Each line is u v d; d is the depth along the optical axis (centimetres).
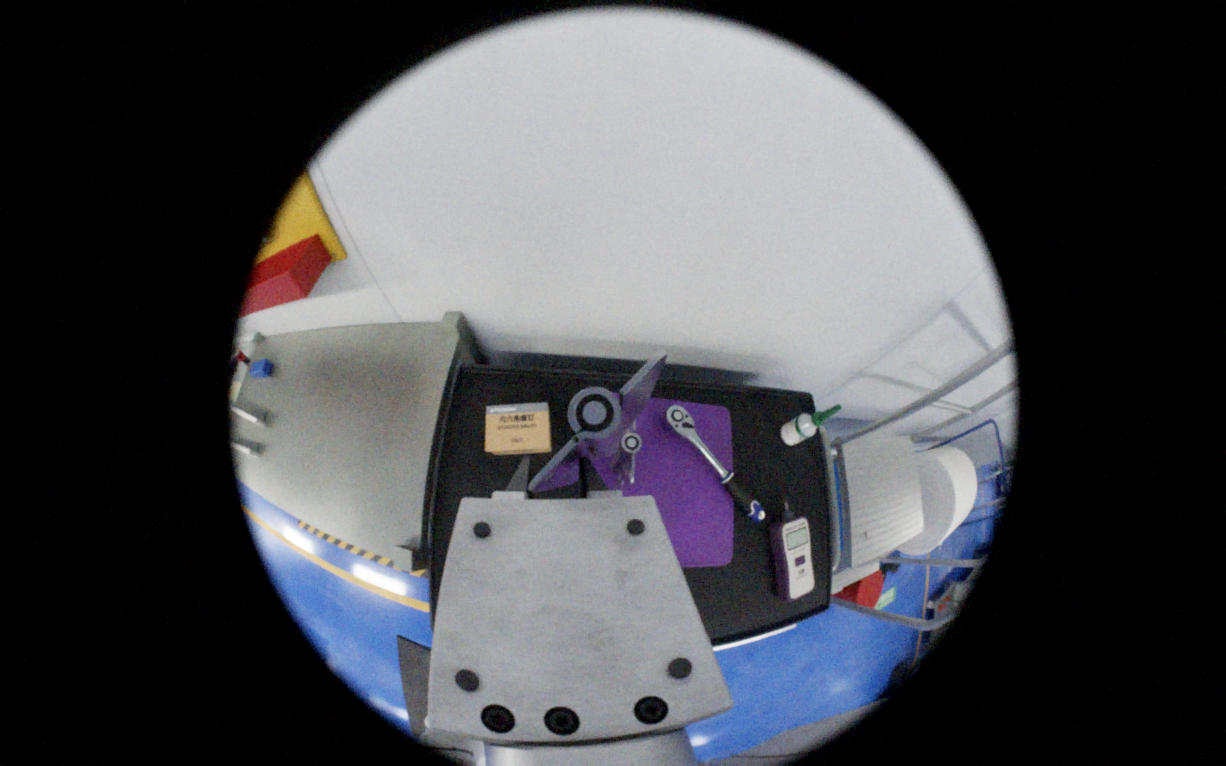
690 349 59.9
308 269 22.3
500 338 56.1
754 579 40.2
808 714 83.1
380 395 41.5
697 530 42.5
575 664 5.2
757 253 35.7
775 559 41.2
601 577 7.8
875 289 36.8
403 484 36.9
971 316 32.5
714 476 46.4
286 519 84.1
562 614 6.5
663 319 51.2
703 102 17.2
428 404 42.7
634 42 11.3
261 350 37.0
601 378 50.4
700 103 17.4
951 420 60.1
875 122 12.1
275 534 75.7
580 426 12.2
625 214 31.6
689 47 11.4
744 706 90.2
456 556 7.4
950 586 108.9
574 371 48.8
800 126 17.0
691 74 14.3
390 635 81.4
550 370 48.2
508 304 46.8
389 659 74.1
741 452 48.9
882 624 111.3
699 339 56.5
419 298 42.6
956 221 16.7
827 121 15.1
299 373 38.6
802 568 38.4
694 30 9.4
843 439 73.5
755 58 11.0
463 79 12.4
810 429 47.7
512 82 14.4
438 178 23.2
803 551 39.6
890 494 69.8
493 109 16.9
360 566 92.6
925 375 61.7
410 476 37.7
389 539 32.9
